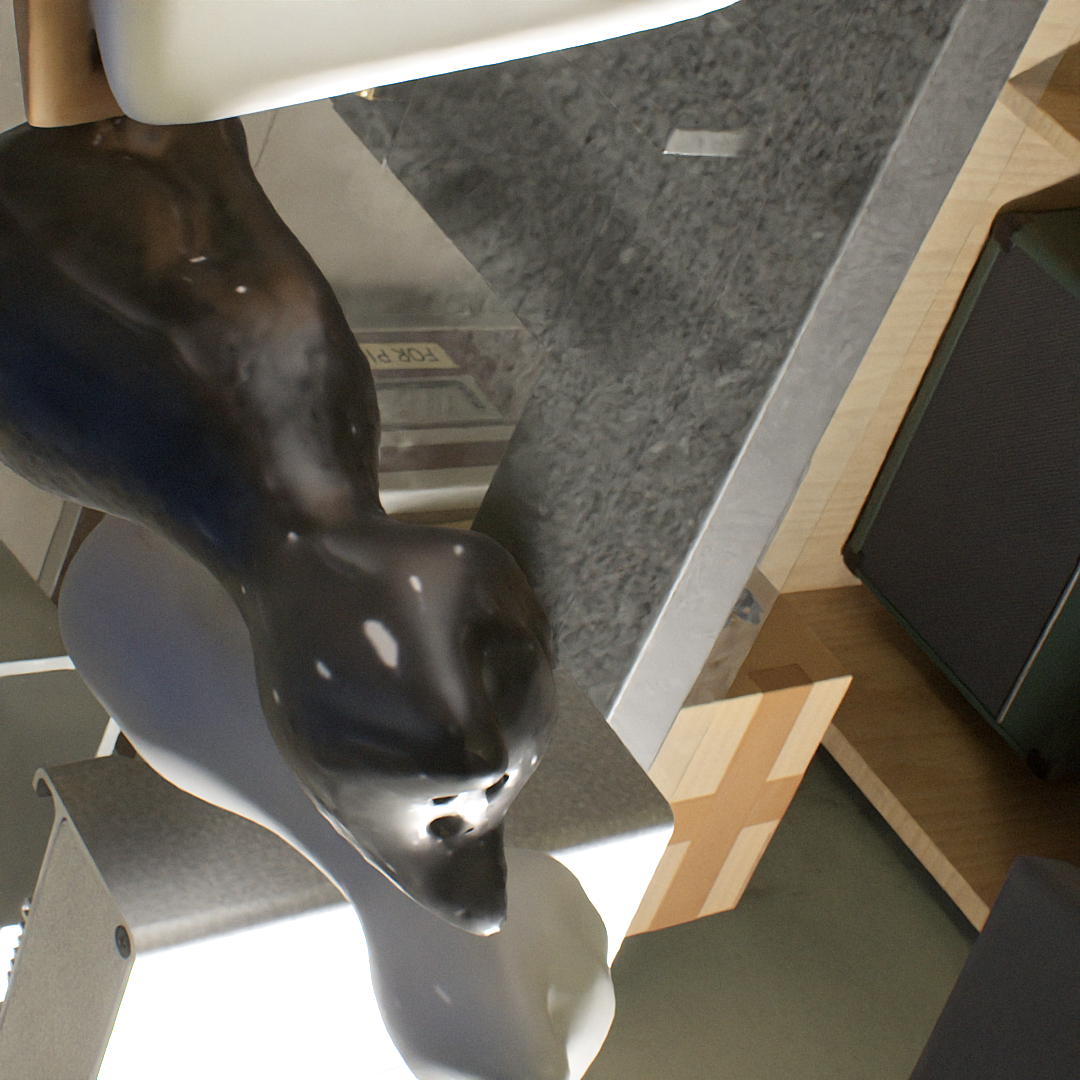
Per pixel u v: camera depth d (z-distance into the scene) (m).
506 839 0.401
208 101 0.257
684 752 1.592
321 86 0.264
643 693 0.481
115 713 0.351
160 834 0.378
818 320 0.462
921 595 2.083
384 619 0.250
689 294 0.461
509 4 0.274
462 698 0.241
